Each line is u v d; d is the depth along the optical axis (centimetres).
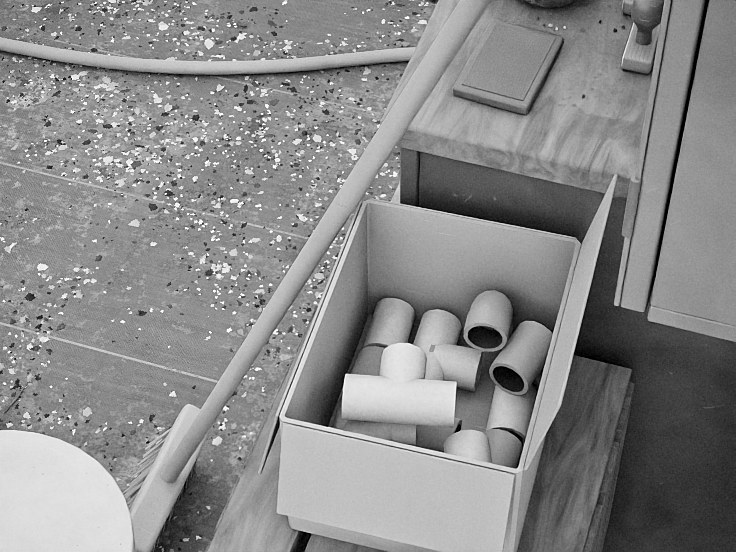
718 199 95.8
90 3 283.5
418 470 131.2
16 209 249.7
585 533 145.1
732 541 178.2
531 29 152.2
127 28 278.8
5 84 269.3
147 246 244.2
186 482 213.1
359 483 133.4
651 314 105.3
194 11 281.8
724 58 88.0
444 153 145.8
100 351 230.5
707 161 93.9
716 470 169.7
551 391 128.7
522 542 144.5
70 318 234.7
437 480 131.2
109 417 222.6
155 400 224.5
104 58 270.0
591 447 151.5
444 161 148.8
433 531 133.7
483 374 156.9
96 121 263.0
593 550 151.6
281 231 246.0
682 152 94.0
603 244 150.0
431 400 139.6
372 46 275.0
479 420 153.2
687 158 94.2
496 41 150.9
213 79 269.7
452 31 128.2
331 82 268.9
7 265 241.8
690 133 92.7
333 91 267.4
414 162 150.6
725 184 94.7
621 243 149.1
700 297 102.6
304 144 258.9
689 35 88.0
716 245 98.7
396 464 131.5
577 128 144.6
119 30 278.5
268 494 148.2
